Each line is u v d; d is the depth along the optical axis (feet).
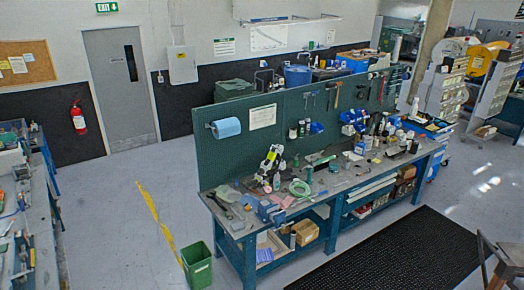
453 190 15.303
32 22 13.301
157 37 16.367
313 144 12.146
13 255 7.728
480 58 19.349
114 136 17.280
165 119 18.490
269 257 10.369
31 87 14.219
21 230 7.807
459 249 12.004
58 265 10.307
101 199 14.217
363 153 12.126
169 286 10.436
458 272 11.076
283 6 19.727
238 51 19.278
